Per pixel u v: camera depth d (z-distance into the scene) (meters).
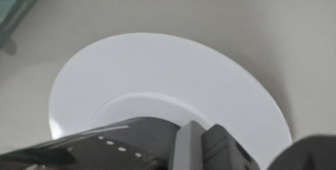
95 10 0.146
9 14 0.128
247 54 0.141
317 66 0.135
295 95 0.146
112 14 0.145
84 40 0.157
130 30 0.148
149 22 0.143
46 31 0.159
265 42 0.135
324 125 0.151
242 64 0.144
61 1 0.146
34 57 0.171
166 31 0.144
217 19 0.135
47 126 0.201
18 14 0.141
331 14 0.120
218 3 0.130
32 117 0.200
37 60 0.172
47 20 0.155
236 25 0.134
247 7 0.128
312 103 0.146
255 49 0.138
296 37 0.130
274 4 0.124
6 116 0.207
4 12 0.125
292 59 0.136
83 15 0.149
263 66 0.142
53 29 0.157
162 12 0.139
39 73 0.177
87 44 0.158
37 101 0.190
